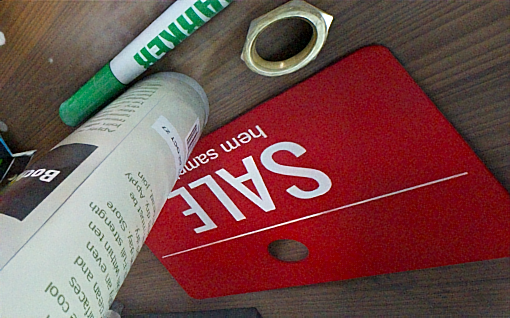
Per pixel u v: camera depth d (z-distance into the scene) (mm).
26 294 60
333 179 148
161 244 227
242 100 157
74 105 195
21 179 92
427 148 125
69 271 67
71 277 67
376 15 118
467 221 129
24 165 270
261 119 154
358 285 167
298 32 133
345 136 138
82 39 190
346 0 121
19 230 70
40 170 93
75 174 88
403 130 127
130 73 168
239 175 172
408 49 118
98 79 179
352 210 150
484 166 119
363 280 164
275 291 196
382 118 129
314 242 166
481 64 110
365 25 121
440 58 114
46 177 88
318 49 121
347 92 131
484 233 127
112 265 78
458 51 111
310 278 177
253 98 154
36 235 70
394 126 128
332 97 135
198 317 240
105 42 183
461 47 110
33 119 245
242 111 159
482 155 120
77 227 74
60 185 84
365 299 168
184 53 162
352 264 161
